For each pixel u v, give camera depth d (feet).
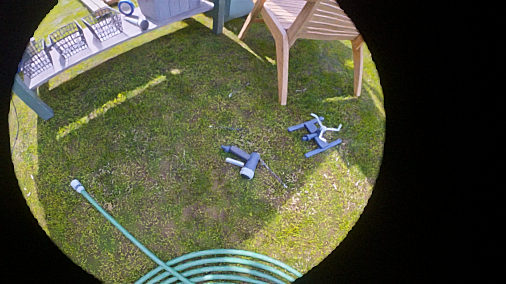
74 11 6.140
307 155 2.339
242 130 2.662
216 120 2.775
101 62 3.809
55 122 2.888
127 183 2.264
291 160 2.358
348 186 2.085
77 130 2.755
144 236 1.893
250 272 1.607
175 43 4.052
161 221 1.988
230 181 2.238
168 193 2.180
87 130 2.764
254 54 3.732
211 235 1.892
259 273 1.593
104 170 2.372
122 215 2.035
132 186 2.230
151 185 2.241
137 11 3.809
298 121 2.716
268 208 2.023
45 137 2.701
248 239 1.829
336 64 3.540
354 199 1.972
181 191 2.189
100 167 2.398
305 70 3.401
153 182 2.264
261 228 1.905
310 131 2.515
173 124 2.770
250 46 3.917
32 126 2.851
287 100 2.955
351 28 2.262
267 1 2.928
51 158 2.488
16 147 2.590
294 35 2.319
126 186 2.241
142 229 1.944
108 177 2.314
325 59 3.636
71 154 2.523
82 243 1.817
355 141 2.460
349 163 2.269
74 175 2.314
